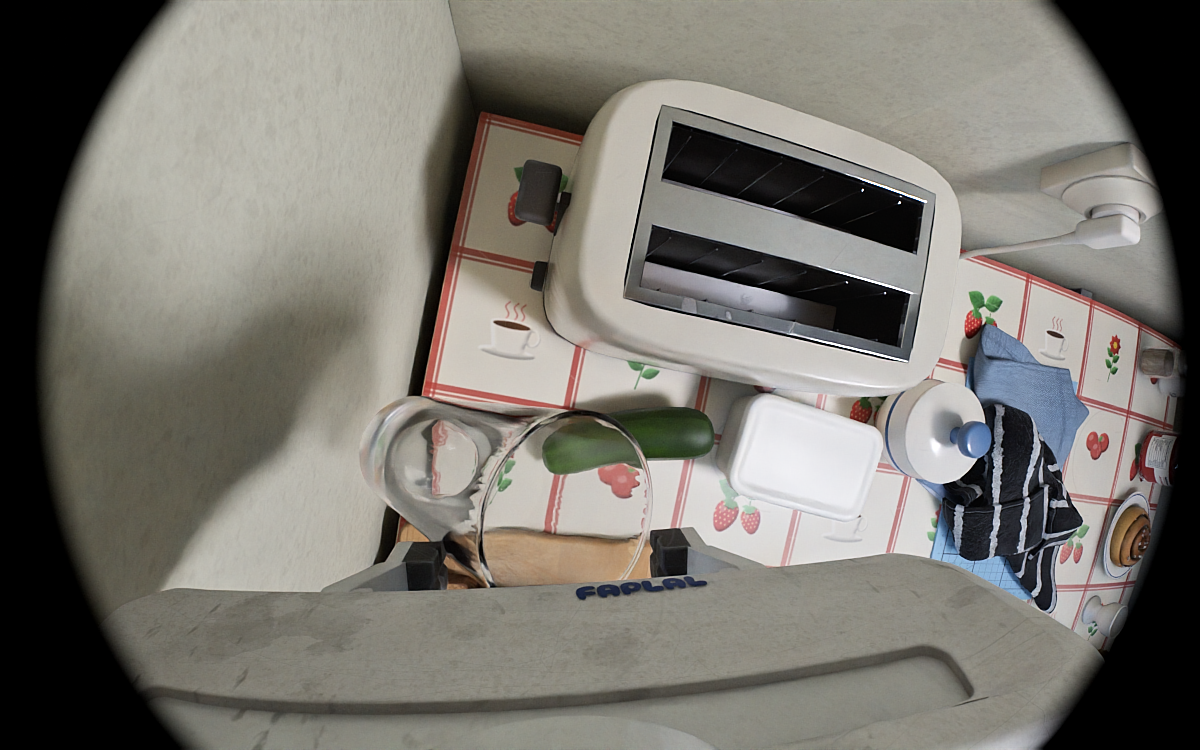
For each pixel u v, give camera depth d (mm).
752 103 261
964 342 500
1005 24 214
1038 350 518
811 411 412
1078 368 530
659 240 282
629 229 254
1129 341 546
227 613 94
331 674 80
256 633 89
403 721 74
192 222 125
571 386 439
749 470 408
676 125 257
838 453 419
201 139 120
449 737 71
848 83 307
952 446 418
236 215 145
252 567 196
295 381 213
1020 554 491
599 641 92
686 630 95
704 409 459
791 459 413
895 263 277
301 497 240
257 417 184
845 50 276
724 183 322
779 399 407
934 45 250
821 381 276
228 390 160
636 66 343
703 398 458
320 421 250
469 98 433
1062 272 531
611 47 325
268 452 197
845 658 85
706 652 89
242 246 152
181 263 124
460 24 325
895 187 275
